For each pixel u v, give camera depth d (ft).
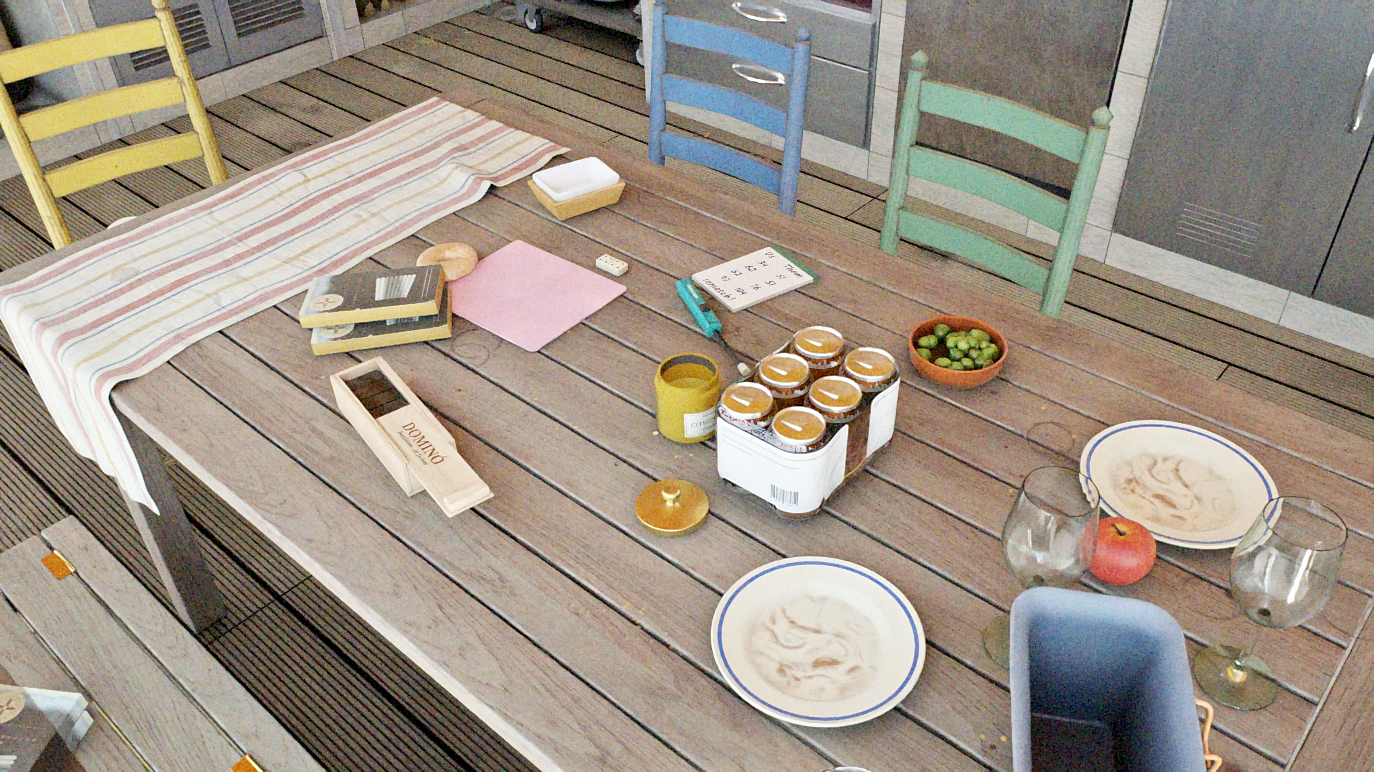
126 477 5.045
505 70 13.519
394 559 3.782
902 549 3.758
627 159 6.108
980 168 5.982
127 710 4.506
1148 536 3.501
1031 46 9.120
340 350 4.732
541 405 4.427
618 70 13.417
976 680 3.326
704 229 5.489
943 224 6.272
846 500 3.950
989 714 3.231
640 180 5.909
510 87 13.106
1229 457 3.987
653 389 4.487
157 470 6.023
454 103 6.769
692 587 3.649
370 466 4.167
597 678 3.372
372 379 4.378
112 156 7.300
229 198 5.871
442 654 3.457
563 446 4.224
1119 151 9.081
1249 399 4.326
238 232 5.584
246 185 5.981
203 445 4.286
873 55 10.231
